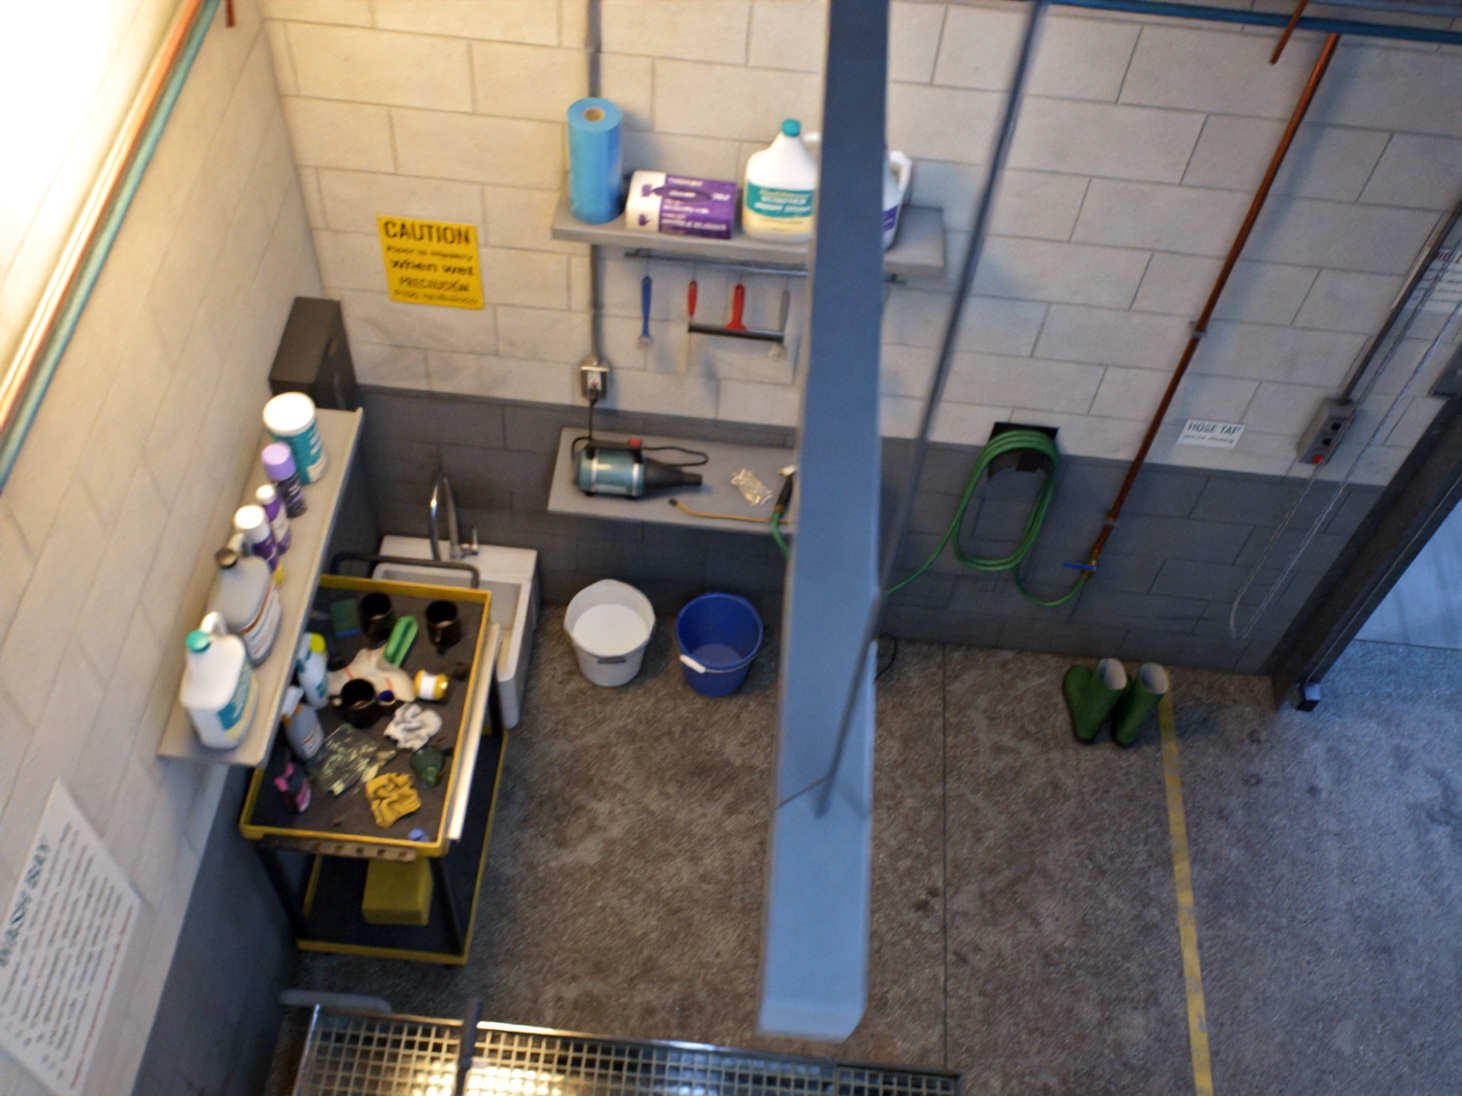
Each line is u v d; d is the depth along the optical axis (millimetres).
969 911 4568
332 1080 4138
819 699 1415
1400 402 3575
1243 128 3295
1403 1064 4376
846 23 2007
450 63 3326
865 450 1591
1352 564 4539
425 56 3316
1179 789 4845
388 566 4777
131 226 2682
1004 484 4380
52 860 2606
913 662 5061
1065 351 3910
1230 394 3992
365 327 4054
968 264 790
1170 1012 4425
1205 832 4764
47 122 2327
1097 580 4737
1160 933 4563
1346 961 4546
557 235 3424
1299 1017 4439
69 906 2698
